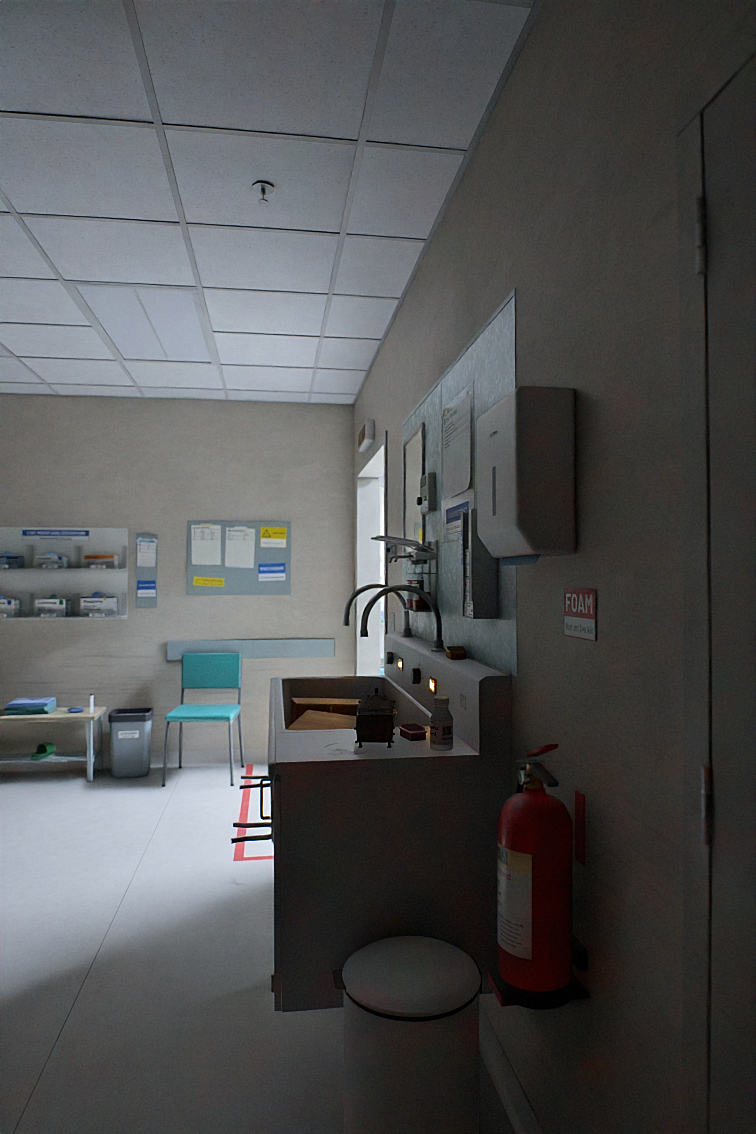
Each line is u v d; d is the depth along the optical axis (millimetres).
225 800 4428
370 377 4586
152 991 2356
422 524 2915
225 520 5328
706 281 1005
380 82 1907
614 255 1297
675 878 1095
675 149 1094
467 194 2287
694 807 1026
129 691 5203
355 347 4138
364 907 1788
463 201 2336
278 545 5376
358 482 5220
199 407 5313
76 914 2901
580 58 1434
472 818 1834
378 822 1797
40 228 2701
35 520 5124
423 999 1469
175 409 5286
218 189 2440
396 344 3616
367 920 1788
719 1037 963
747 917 910
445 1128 1460
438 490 2680
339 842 1781
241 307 3520
